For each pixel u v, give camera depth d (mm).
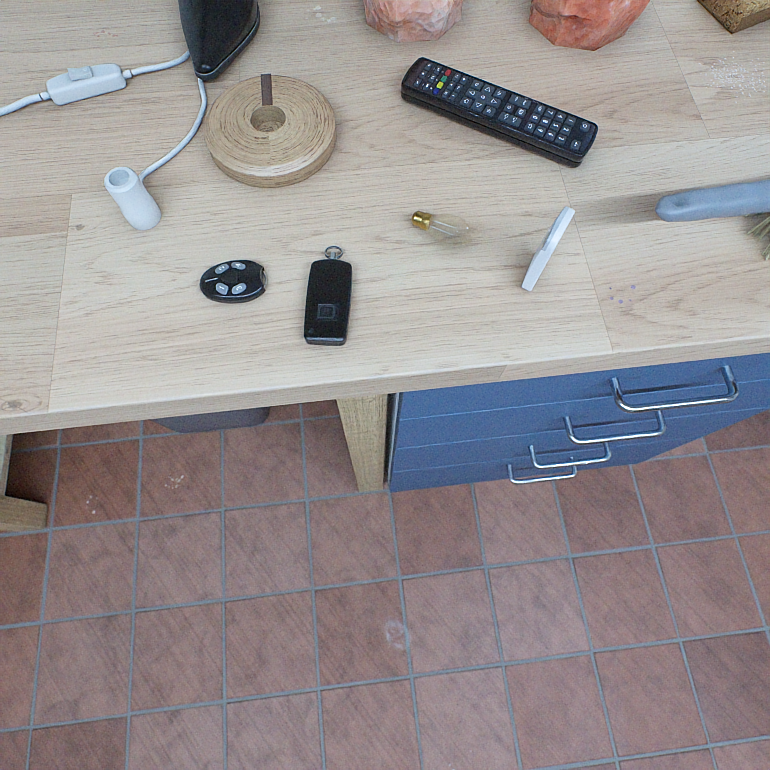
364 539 1238
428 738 1100
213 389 413
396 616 1181
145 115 511
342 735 1100
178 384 414
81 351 423
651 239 466
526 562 1225
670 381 599
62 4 564
